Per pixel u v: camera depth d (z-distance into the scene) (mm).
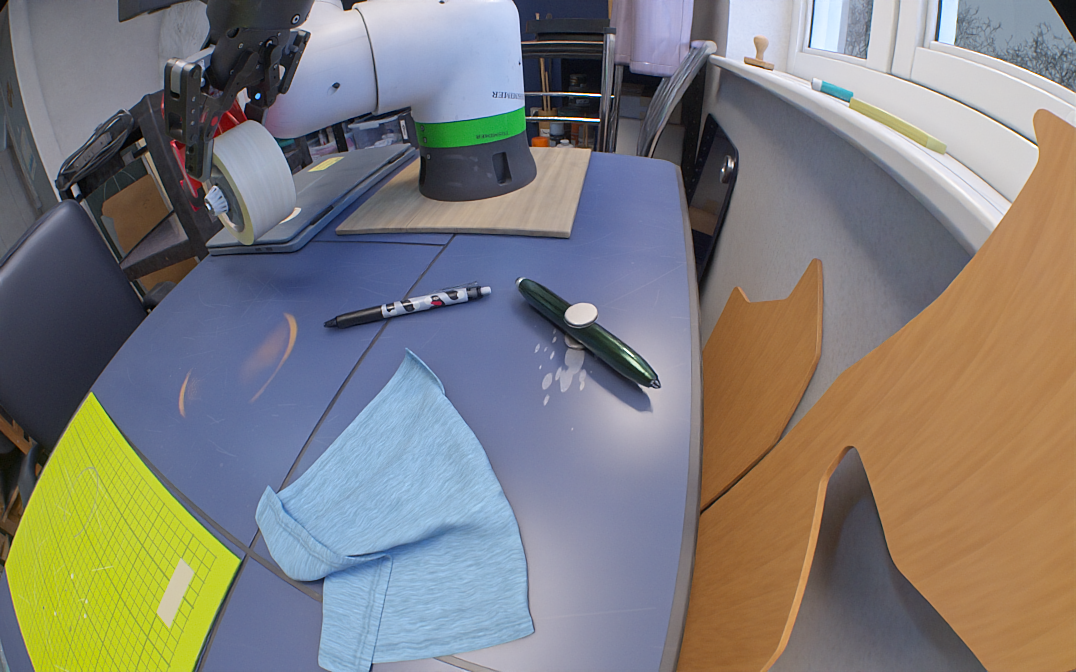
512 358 259
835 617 152
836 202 248
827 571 183
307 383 254
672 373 242
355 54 247
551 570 166
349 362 265
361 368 261
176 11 862
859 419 146
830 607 162
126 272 665
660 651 133
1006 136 89
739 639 184
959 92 132
